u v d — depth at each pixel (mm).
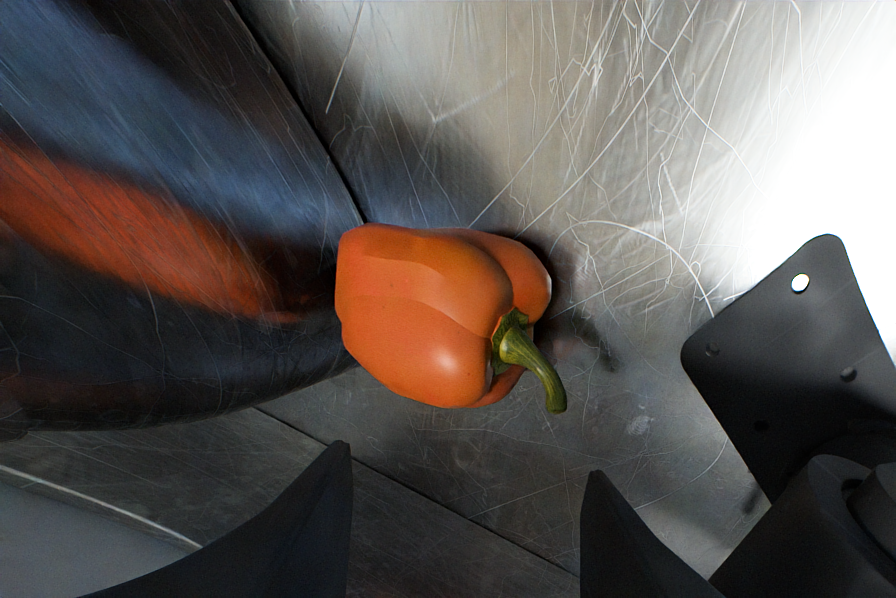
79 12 169
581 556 107
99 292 158
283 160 196
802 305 173
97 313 159
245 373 194
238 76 194
